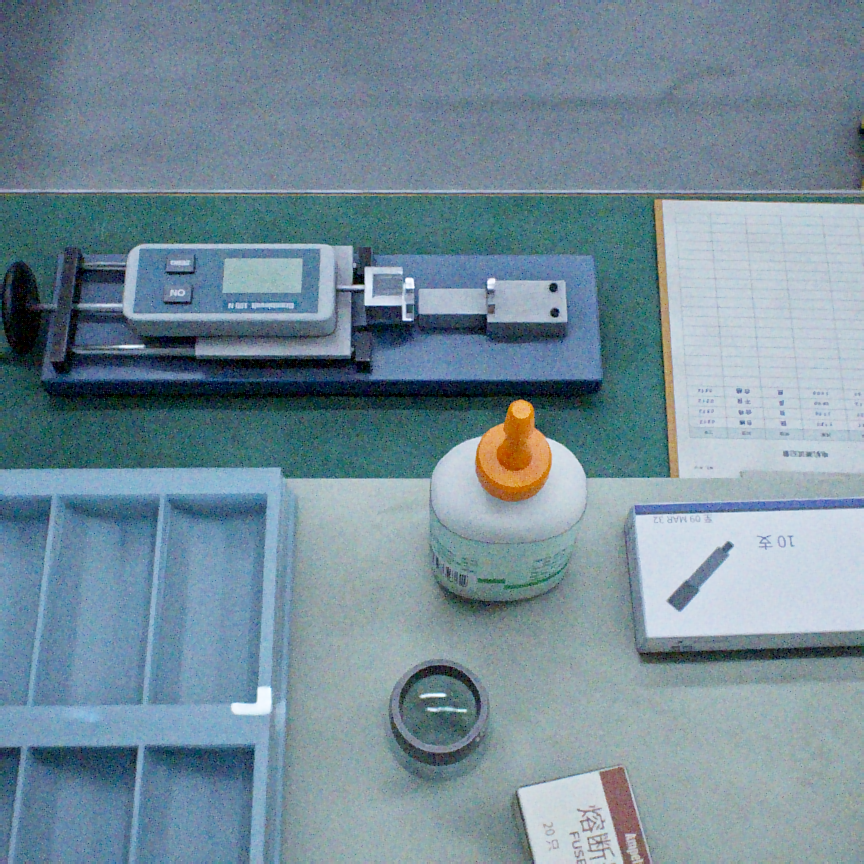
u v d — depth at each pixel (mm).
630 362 1108
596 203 1176
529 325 1062
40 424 1077
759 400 1091
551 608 580
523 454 473
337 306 1058
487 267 1107
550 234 1162
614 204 1176
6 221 1161
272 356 1041
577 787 517
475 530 500
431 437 1076
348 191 1180
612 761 552
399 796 545
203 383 1062
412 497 602
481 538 503
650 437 1079
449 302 1064
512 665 569
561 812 513
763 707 562
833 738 557
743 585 558
